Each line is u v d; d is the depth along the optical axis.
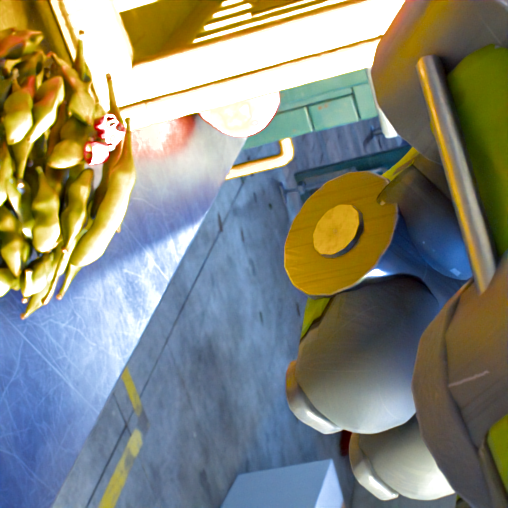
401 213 0.113
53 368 0.421
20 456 0.383
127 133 0.377
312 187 4.660
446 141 0.085
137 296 0.521
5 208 0.361
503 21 0.084
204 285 3.388
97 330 0.468
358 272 0.112
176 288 3.136
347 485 4.667
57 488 0.404
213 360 3.314
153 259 0.552
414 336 0.111
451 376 0.081
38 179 0.367
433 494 0.125
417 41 0.092
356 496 4.713
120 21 0.487
